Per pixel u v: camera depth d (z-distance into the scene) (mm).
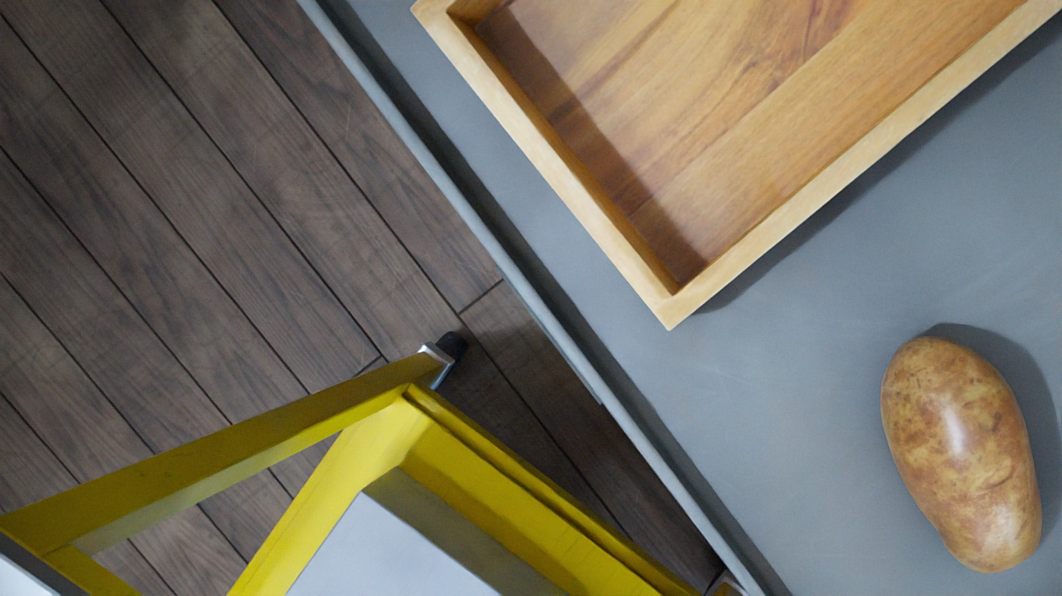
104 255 1270
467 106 460
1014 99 451
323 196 1245
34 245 1270
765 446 488
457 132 463
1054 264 466
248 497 1330
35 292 1282
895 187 461
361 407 957
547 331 462
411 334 1277
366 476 1090
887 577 500
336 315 1275
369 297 1269
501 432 1299
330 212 1249
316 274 1265
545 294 470
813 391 482
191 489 676
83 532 564
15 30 1217
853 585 501
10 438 1324
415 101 460
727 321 476
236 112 1228
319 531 1104
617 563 1100
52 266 1275
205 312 1280
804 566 500
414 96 460
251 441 762
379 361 1286
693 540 1321
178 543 1346
